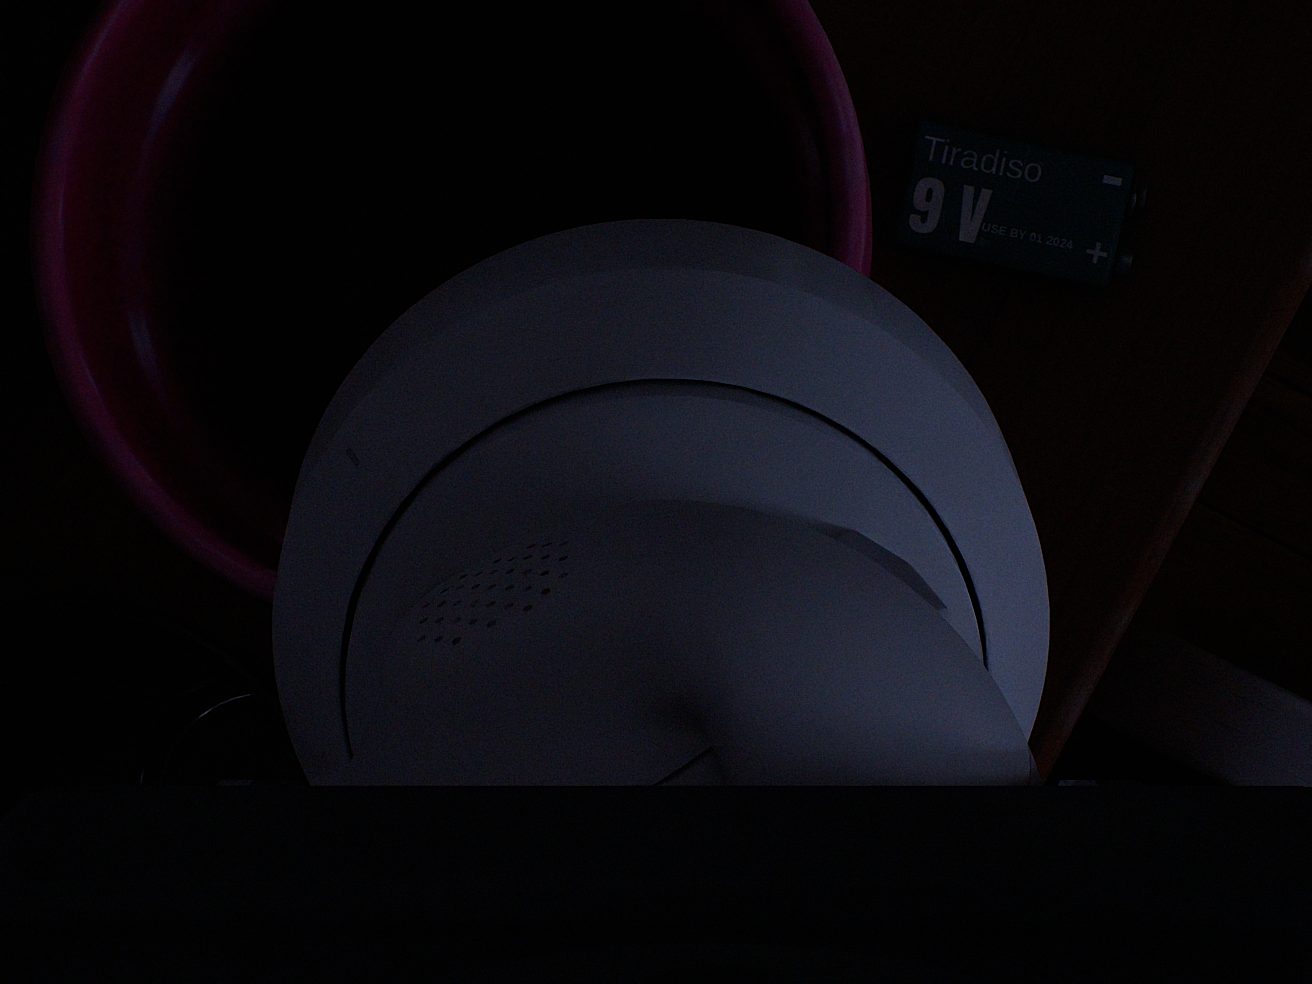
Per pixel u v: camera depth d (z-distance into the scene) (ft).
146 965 0.586
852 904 0.607
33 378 2.067
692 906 0.606
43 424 2.066
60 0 2.071
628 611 0.815
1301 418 4.802
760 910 0.606
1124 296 2.000
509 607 0.838
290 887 0.609
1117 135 2.002
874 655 0.822
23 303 2.069
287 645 1.056
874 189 2.017
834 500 0.989
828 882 0.611
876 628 0.831
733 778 0.792
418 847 0.634
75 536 2.062
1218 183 1.996
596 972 0.405
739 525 0.856
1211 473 4.813
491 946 0.597
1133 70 2.002
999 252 1.951
